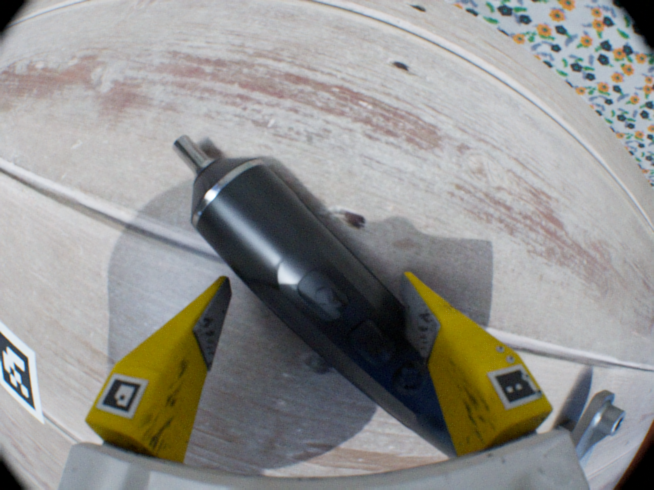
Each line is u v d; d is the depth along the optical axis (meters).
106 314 0.141
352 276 0.115
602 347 0.178
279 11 0.153
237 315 0.149
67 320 0.137
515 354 0.066
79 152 0.140
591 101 0.175
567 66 0.159
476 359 0.068
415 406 0.113
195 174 0.124
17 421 0.122
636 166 0.192
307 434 0.151
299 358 0.151
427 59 0.162
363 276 0.119
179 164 0.147
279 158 0.152
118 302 0.142
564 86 0.178
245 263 0.111
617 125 0.173
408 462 0.156
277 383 0.150
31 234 0.134
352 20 0.158
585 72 0.148
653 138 0.138
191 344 0.084
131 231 0.144
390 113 0.158
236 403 0.147
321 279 0.108
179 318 0.090
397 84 0.159
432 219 0.159
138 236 0.144
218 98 0.149
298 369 0.151
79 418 0.134
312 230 0.115
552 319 0.169
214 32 0.149
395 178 0.158
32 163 0.134
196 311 0.096
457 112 0.163
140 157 0.145
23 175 0.133
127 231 0.143
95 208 0.141
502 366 0.063
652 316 0.195
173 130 0.147
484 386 0.059
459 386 0.071
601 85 0.146
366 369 0.112
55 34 0.133
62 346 0.136
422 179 0.159
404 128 0.159
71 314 0.138
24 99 0.131
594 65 0.133
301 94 0.154
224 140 0.149
